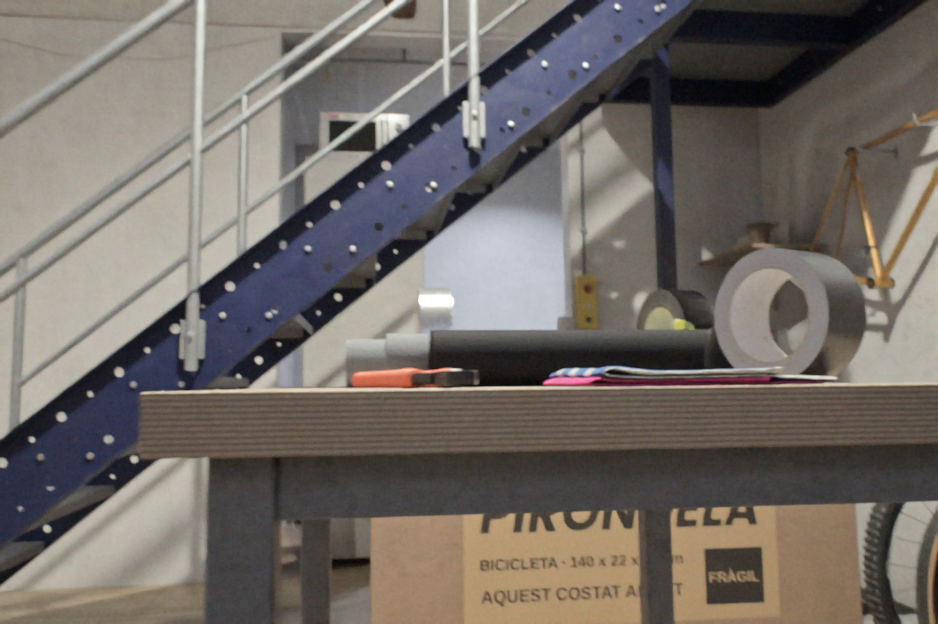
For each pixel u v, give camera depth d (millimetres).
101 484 2789
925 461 533
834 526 2366
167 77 3862
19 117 2123
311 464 488
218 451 449
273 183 3867
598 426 475
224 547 472
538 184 6044
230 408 452
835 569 2353
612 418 476
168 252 3778
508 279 5942
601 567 2270
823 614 2335
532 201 6025
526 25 4083
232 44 3914
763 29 3248
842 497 524
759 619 2310
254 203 2962
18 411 2799
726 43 3263
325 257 2210
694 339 752
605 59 2364
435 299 1177
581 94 2634
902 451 532
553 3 4110
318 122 5382
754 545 2330
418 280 4121
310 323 2927
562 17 2362
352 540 3950
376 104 5049
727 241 4101
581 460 507
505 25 4068
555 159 6079
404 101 5002
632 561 2283
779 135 3975
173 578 3631
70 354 3680
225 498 475
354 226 2228
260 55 3925
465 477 498
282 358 2903
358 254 2221
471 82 2275
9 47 3791
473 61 2280
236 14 3916
